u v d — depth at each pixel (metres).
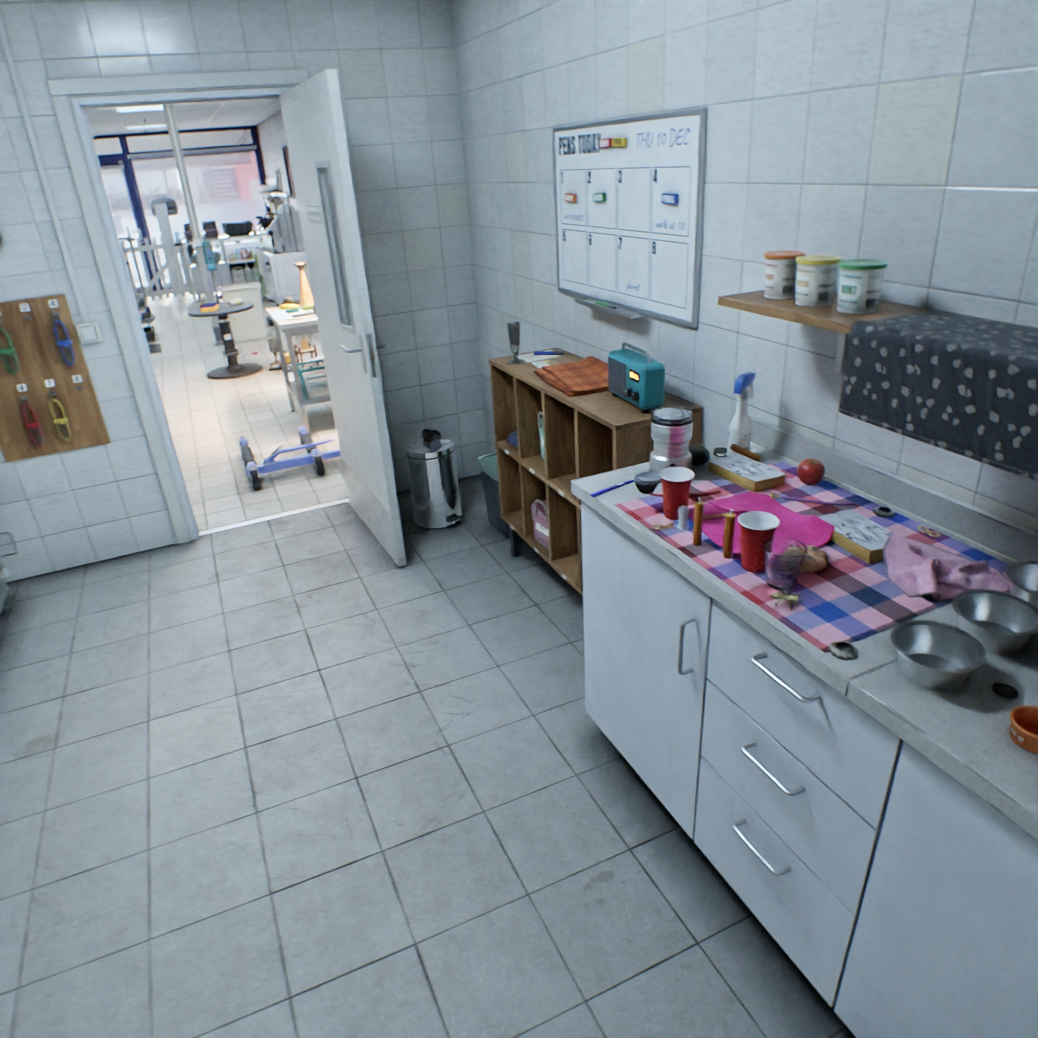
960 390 1.251
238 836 2.087
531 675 2.669
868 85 1.541
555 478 2.821
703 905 1.810
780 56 1.733
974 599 1.292
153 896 1.920
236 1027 1.604
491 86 3.177
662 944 1.725
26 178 2.959
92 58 2.895
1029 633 1.174
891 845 1.207
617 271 2.595
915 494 1.664
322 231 3.126
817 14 1.609
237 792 2.239
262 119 11.408
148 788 2.272
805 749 1.360
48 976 1.727
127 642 3.012
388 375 3.931
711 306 2.195
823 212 1.734
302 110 2.930
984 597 1.290
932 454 1.620
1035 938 0.984
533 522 3.168
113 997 1.675
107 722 2.565
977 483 1.536
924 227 1.506
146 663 2.872
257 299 8.291
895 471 1.724
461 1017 1.601
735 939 1.724
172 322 9.913
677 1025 1.557
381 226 3.620
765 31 1.754
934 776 1.090
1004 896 1.018
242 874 1.970
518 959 1.715
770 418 2.077
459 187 3.700
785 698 1.381
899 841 1.188
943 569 1.440
